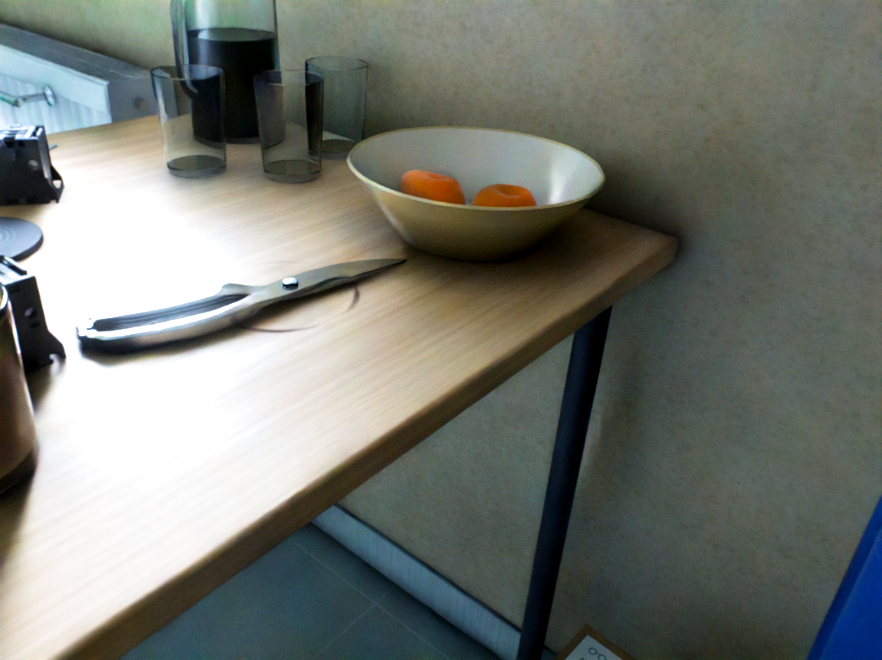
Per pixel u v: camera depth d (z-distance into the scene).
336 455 0.403
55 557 0.331
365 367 0.479
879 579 0.251
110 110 1.062
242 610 1.183
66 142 0.835
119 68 1.122
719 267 0.703
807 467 0.719
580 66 0.719
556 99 0.748
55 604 0.310
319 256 0.618
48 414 0.418
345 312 0.539
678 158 0.691
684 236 0.714
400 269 0.606
